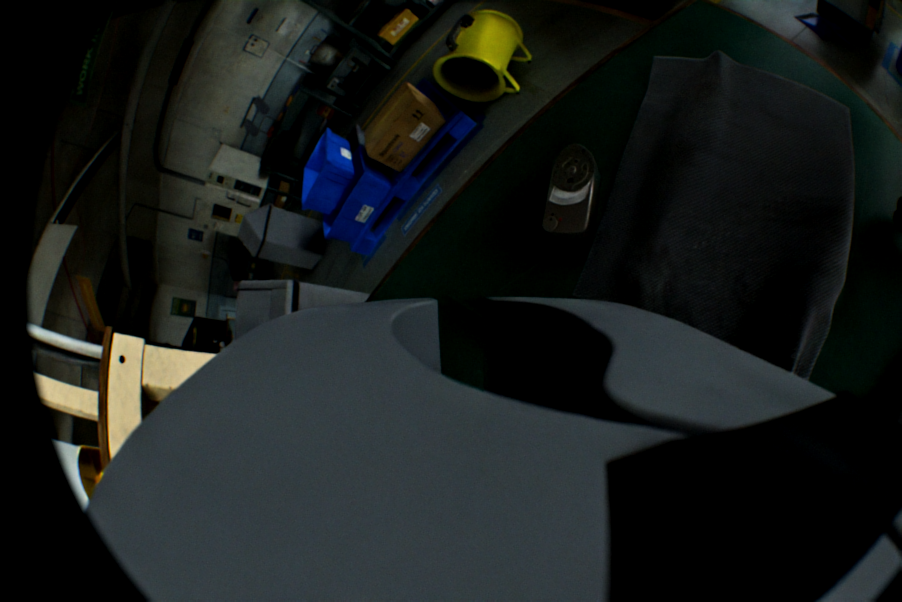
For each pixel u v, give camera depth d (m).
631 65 0.192
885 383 0.056
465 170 1.373
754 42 0.126
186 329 2.773
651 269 0.154
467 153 1.392
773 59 0.117
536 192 0.222
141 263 1.913
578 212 0.178
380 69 2.683
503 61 1.112
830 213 0.093
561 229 0.182
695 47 0.159
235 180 2.212
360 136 1.542
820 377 0.093
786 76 0.112
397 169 1.424
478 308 0.221
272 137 2.318
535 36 1.321
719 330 0.137
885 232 0.067
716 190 0.146
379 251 1.674
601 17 1.091
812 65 0.093
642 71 0.185
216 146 2.134
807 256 0.104
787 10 0.473
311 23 1.826
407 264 0.294
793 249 0.114
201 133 1.828
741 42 0.133
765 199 0.128
